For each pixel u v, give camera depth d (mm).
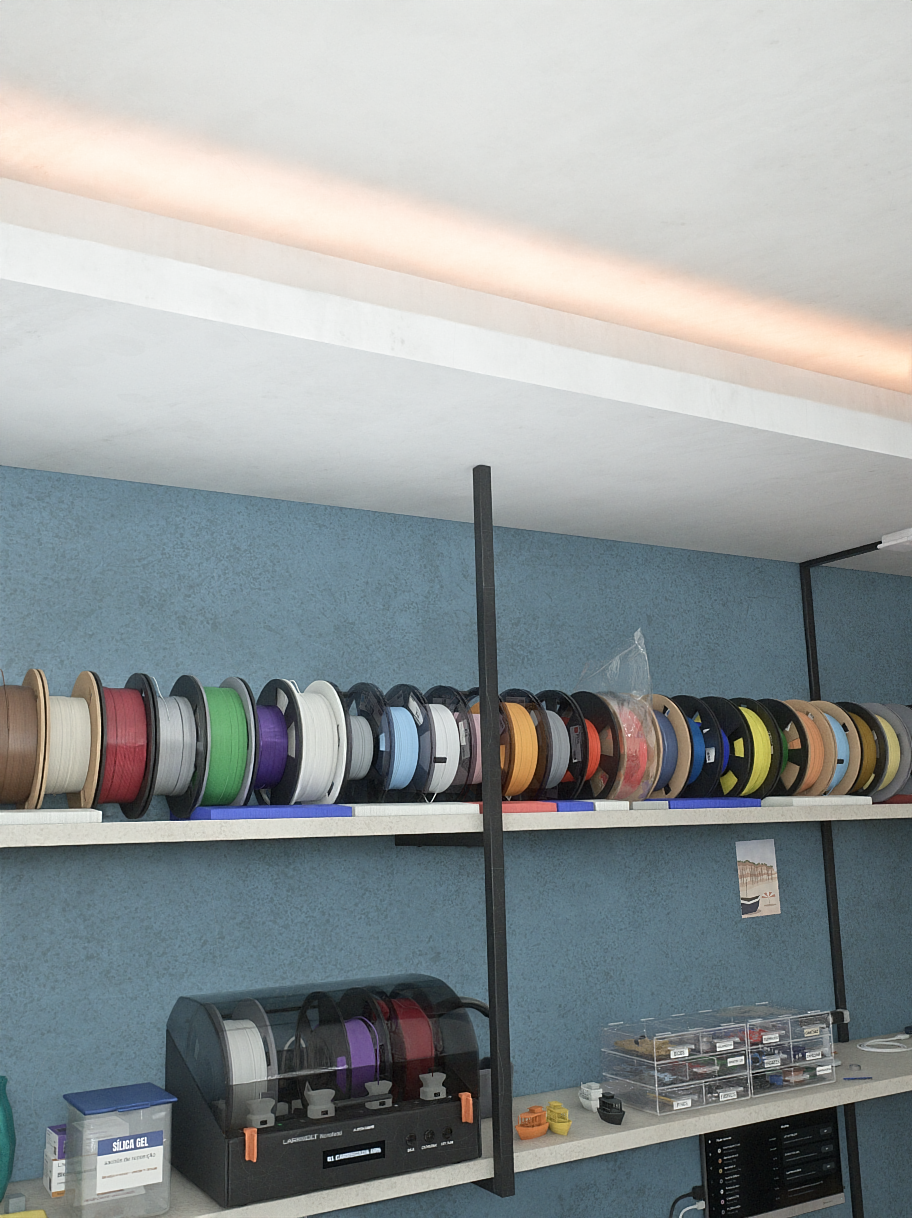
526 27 1109
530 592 2190
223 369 1401
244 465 1773
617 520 2162
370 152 1308
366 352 1362
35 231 1182
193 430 1612
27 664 1710
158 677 1805
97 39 1109
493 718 1732
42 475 1768
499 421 1610
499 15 1091
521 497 1991
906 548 2343
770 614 2500
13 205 1338
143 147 1286
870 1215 2354
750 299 1707
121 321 1261
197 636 1848
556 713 2052
